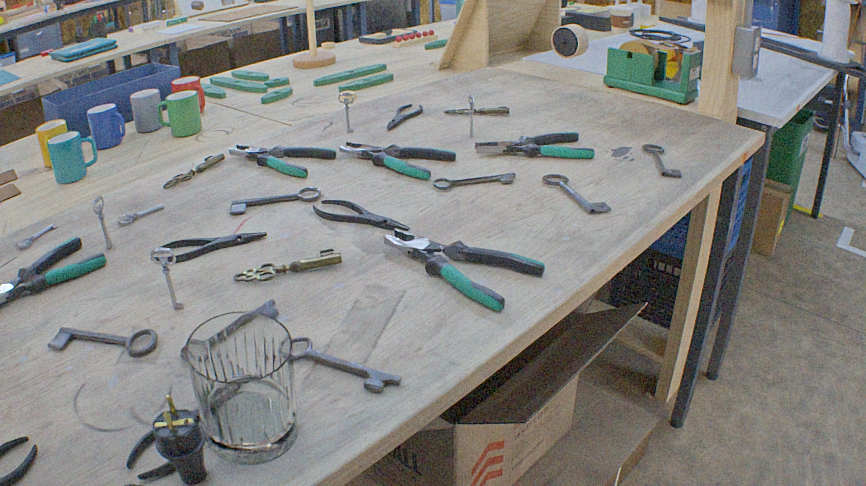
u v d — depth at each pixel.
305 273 0.763
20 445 0.497
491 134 1.176
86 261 0.767
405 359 0.619
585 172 1.012
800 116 2.454
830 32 1.827
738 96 1.446
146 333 0.650
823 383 1.669
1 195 1.134
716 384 1.717
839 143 3.558
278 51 4.060
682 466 1.462
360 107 1.353
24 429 0.516
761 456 1.456
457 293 0.717
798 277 2.193
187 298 0.719
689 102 1.379
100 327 0.667
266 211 0.916
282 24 3.902
